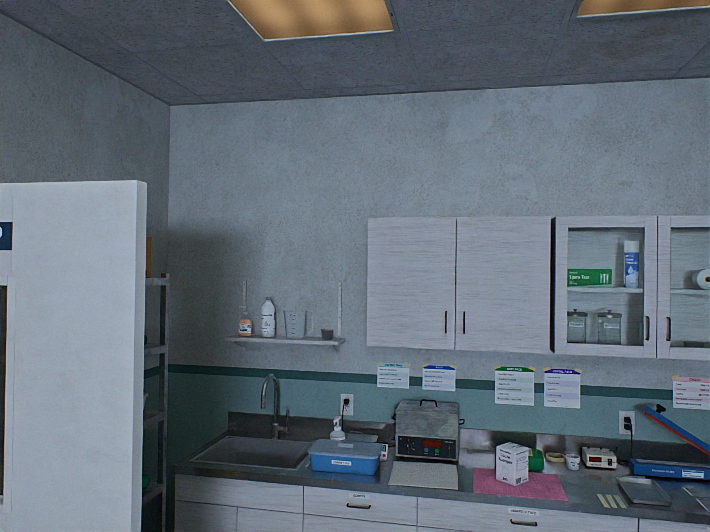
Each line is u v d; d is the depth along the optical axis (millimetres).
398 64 2560
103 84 2661
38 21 2161
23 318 1432
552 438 2769
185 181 3218
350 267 3011
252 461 2957
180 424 3205
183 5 2018
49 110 2326
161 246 3170
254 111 3136
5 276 1441
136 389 1378
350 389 3003
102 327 1385
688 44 2295
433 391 2912
